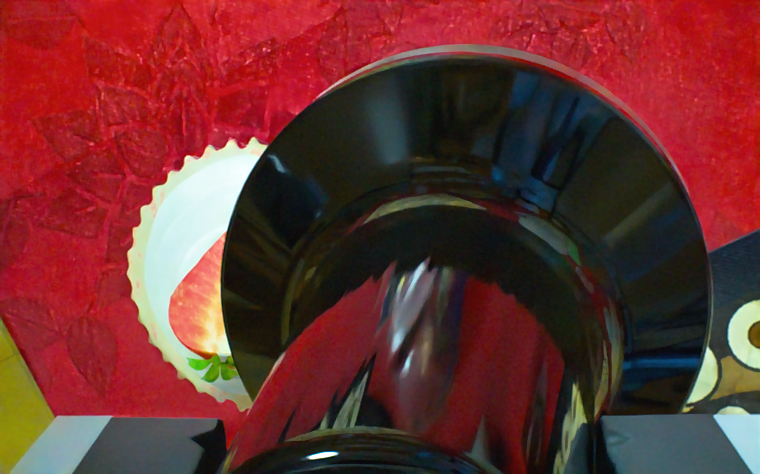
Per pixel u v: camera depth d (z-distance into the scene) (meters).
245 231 0.141
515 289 0.108
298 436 0.080
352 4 0.319
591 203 0.129
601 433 0.105
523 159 0.129
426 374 0.087
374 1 0.317
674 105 0.307
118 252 0.347
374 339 0.093
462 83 0.132
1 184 0.350
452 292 0.102
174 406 0.354
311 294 0.121
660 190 0.132
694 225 0.134
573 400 0.099
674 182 0.133
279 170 0.138
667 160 0.134
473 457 0.078
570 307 0.116
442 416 0.081
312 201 0.135
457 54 0.134
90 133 0.341
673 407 0.140
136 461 0.096
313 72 0.325
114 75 0.336
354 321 0.098
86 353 0.356
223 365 0.265
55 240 0.350
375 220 0.127
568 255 0.126
